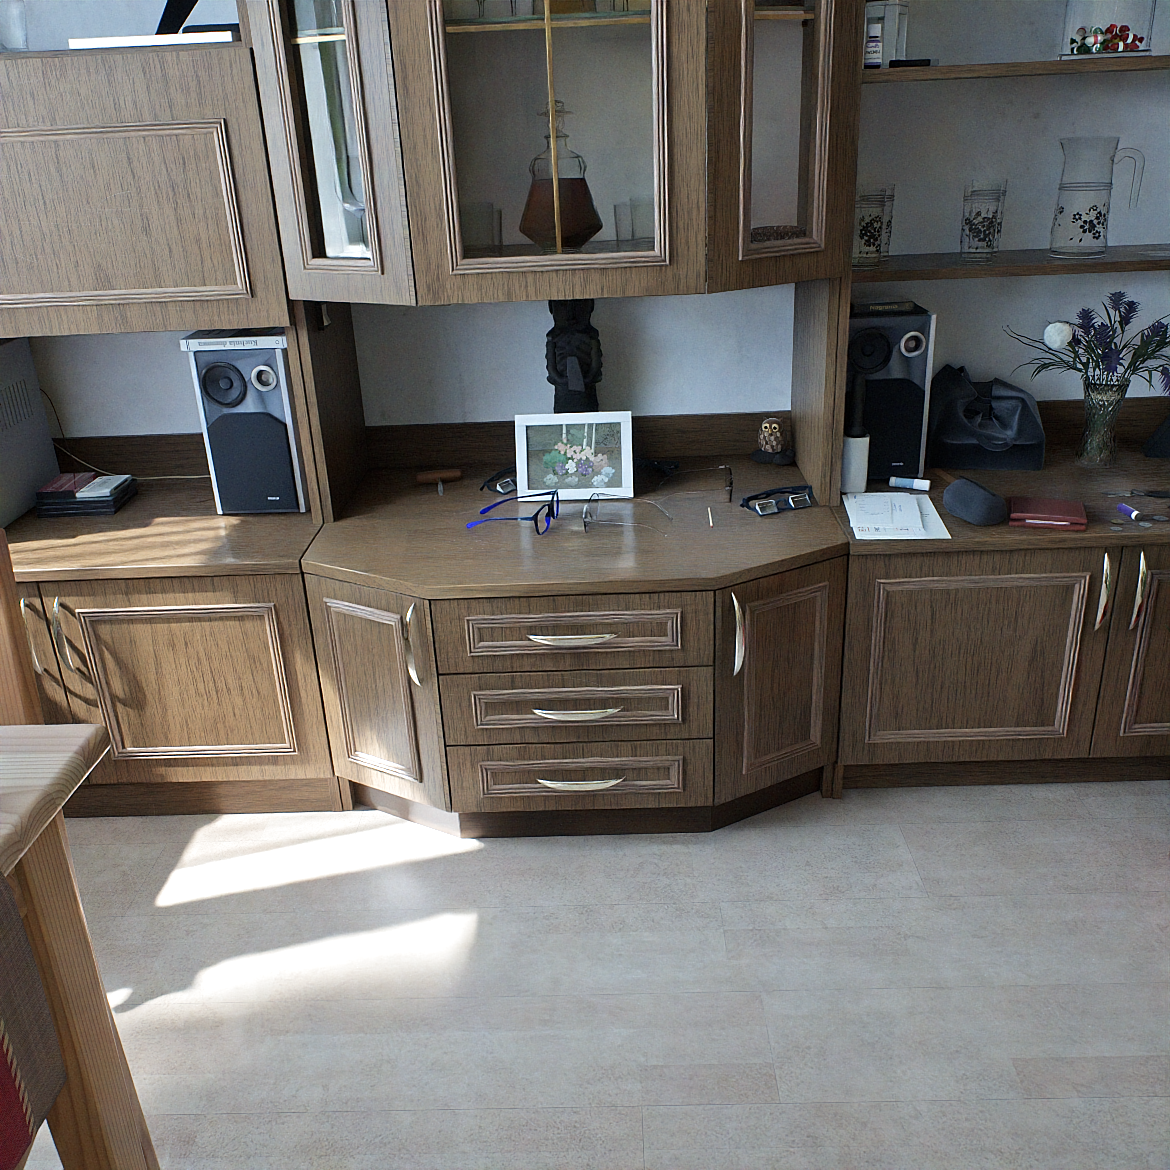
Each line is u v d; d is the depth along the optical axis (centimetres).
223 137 168.0
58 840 83.3
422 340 215.4
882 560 178.3
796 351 210.6
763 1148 133.3
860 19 162.1
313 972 164.0
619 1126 137.0
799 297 205.3
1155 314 211.3
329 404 194.6
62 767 78.6
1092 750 191.8
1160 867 177.6
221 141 167.9
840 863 182.0
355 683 184.1
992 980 156.7
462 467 221.9
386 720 183.5
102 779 197.2
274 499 198.0
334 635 182.0
